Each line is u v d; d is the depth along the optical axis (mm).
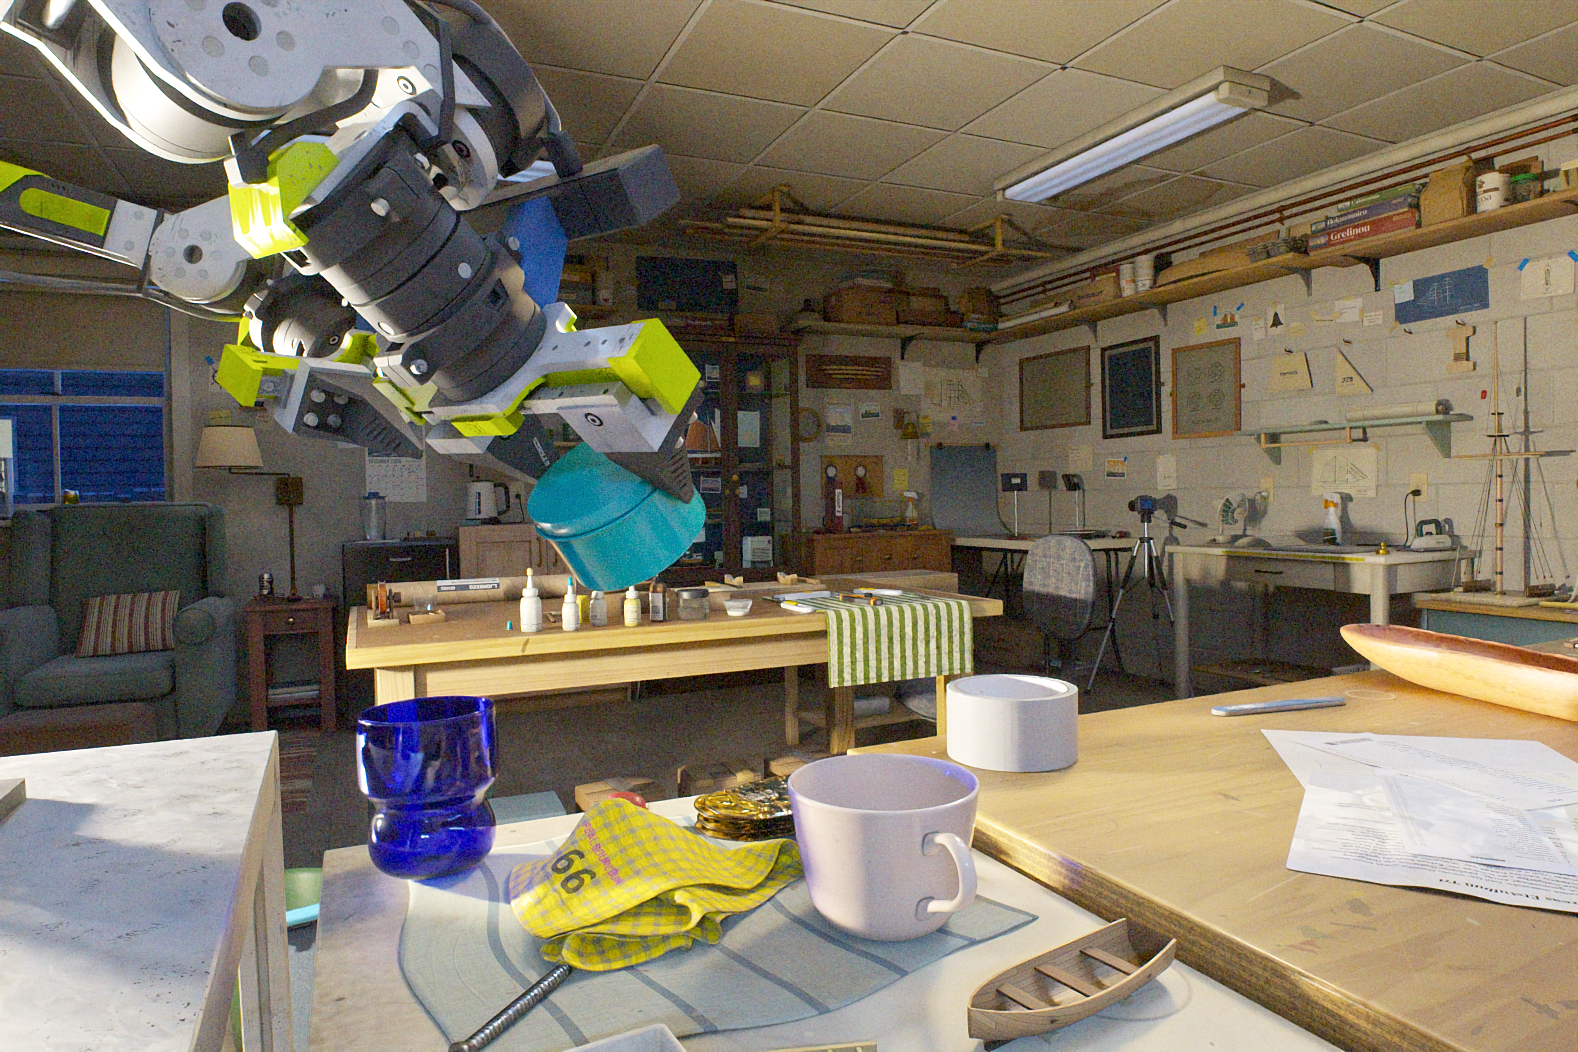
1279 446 4061
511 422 397
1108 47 2890
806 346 5524
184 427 4232
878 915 466
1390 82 3141
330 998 434
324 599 4195
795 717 3805
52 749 2899
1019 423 5954
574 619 1810
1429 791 624
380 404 501
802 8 2658
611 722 4241
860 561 5149
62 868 547
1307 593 4148
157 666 3387
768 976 448
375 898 546
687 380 373
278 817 856
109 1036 370
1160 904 476
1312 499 4113
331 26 315
